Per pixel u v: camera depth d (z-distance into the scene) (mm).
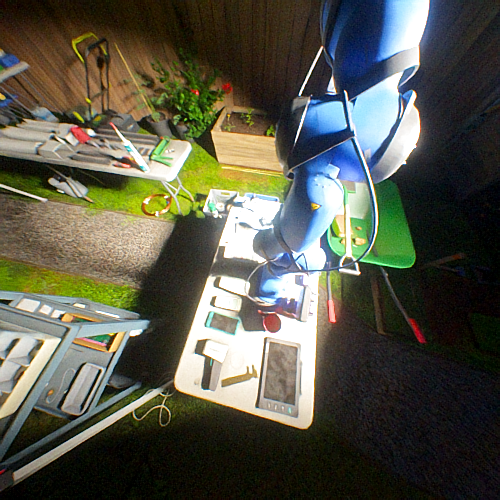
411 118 200
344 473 1016
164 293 1523
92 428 652
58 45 2036
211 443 1051
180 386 638
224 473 986
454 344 1304
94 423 1135
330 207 247
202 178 2151
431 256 1634
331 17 256
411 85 1696
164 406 1162
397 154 212
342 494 980
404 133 202
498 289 1485
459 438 1076
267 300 763
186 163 2312
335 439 1083
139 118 2686
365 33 178
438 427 1096
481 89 1619
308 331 713
